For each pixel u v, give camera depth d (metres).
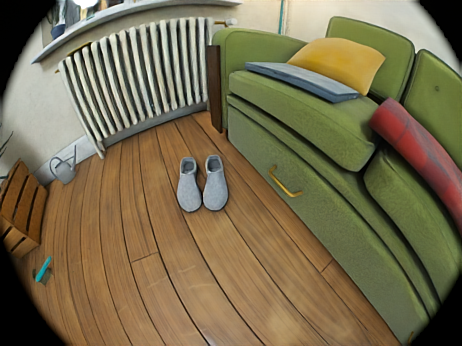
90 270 0.293
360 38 0.357
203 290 0.349
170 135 0.886
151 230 0.472
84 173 0.635
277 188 0.496
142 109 0.732
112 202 0.530
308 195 0.370
